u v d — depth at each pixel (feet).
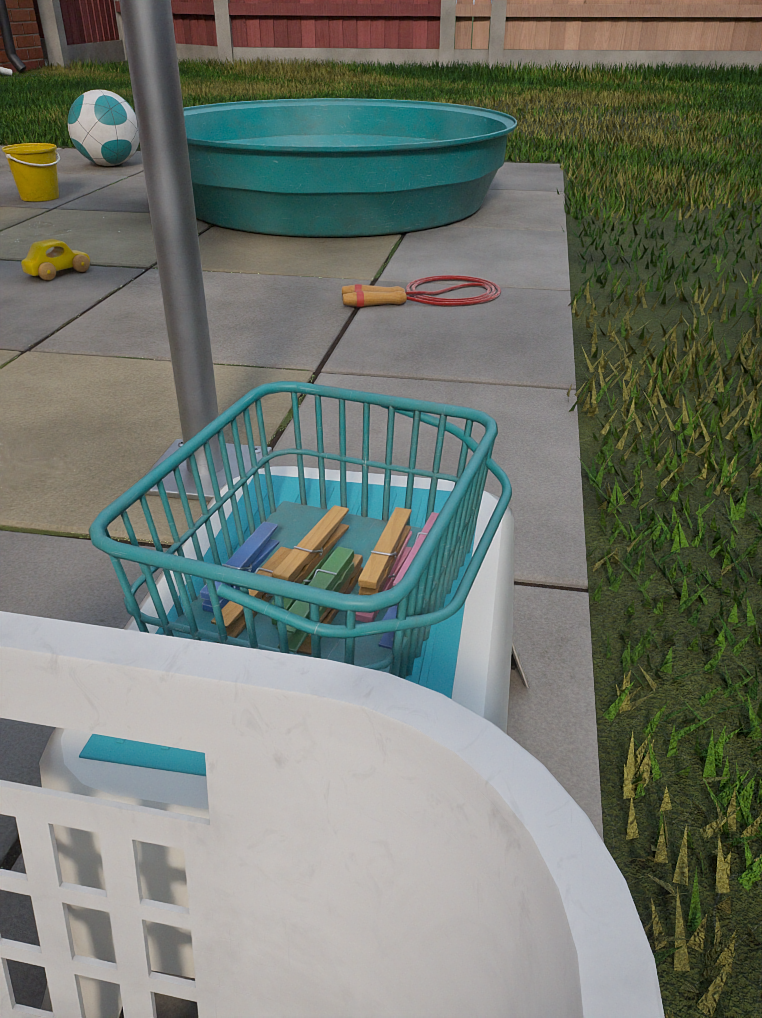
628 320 4.300
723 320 4.480
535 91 14.485
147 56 2.261
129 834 0.985
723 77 17.095
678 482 3.004
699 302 4.592
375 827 0.877
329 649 1.378
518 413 3.488
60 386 3.714
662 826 1.675
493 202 7.089
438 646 1.394
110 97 8.095
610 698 2.076
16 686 0.927
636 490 2.931
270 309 4.642
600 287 5.008
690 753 1.926
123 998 1.116
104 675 0.893
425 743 0.803
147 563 1.151
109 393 3.650
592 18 18.199
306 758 0.881
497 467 1.506
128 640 0.918
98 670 0.892
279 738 0.878
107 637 0.922
